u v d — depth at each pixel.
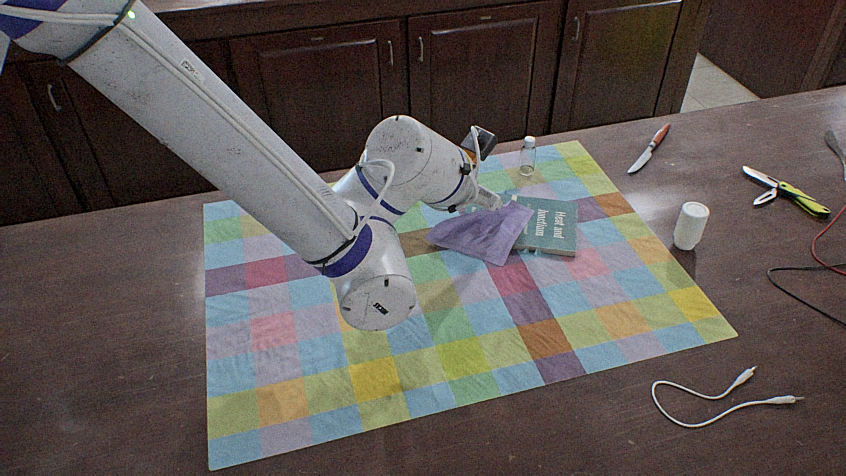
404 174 0.846
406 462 0.882
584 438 0.908
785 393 0.963
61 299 1.114
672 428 0.920
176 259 1.189
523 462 0.881
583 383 0.979
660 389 0.970
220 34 2.177
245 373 0.994
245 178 0.659
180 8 2.077
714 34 3.624
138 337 1.050
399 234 1.238
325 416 0.936
